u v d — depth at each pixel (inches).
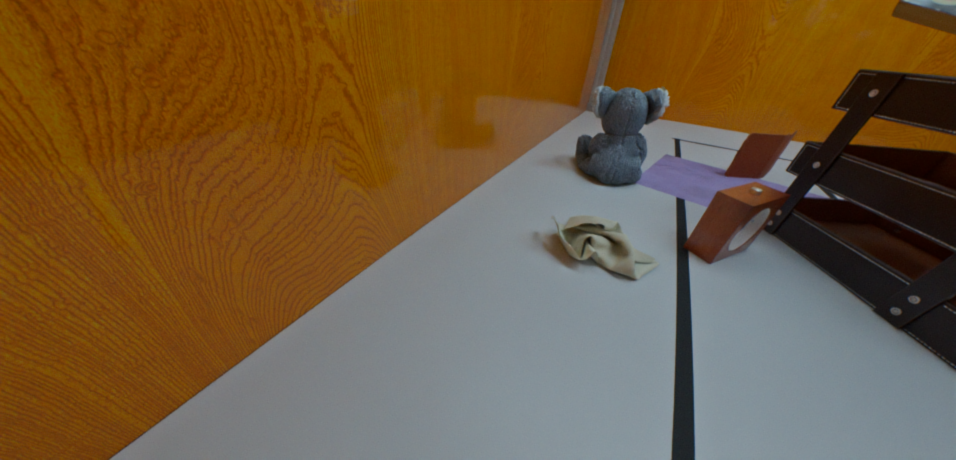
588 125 39.55
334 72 9.41
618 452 7.89
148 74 5.80
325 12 8.45
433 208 17.83
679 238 16.85
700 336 11.13
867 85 12.58
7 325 5.23
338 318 11.73
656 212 19.44
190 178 7.09
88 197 5.66
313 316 11.78
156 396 7.99
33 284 5.37
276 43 7.66
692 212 19.56
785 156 31.15
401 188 14.58
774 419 8.51
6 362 5.35
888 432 8.10
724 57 36.83
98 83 5.26
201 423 8.27
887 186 11.93
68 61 4.86
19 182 4.84
